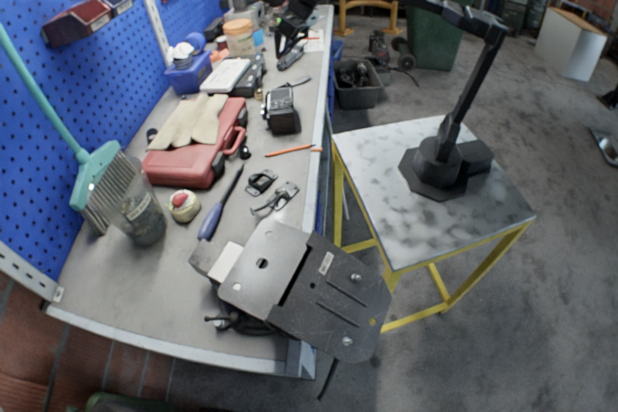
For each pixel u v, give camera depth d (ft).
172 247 2.169
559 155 6.611
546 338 3.899
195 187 2.506
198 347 1.694
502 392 3.513
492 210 2.305
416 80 8.919
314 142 2.804
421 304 4.614
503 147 6.839
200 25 4.389
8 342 1.414
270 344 1.705
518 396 3.412
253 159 2.711
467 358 3.959
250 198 2.426
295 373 1.589
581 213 5.390
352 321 1.318
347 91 7.358
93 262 2.098
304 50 4.047
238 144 2.729
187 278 2.003
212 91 3.170
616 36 6.617
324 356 4.218
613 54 12.239
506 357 3.852
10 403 1.245
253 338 1.731
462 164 2.497
